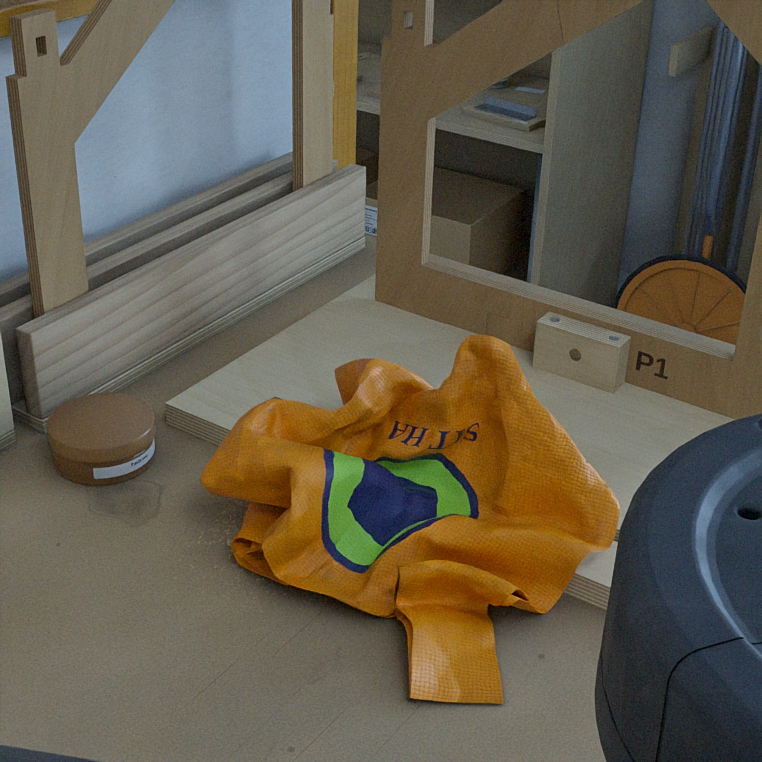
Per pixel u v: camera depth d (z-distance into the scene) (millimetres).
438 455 806
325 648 709
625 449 865
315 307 1084
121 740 644
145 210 1071
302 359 966
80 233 892
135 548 785
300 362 961
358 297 1062
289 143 1219
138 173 1049
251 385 929
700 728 191
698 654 197
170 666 693
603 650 236
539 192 2331
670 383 923
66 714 659
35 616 726
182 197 1107
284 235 1077
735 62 2081
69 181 866
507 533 737
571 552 725
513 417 762
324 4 1053
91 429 845
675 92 2559
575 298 1112
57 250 878
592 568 749
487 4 2691
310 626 725
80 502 826
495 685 681
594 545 732
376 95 2522
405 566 713
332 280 1132
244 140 1157
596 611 742
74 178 870
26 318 892
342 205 1141
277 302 1091
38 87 815
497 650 711
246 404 905
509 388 763
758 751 180
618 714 220
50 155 843
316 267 1135
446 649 692
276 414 793
